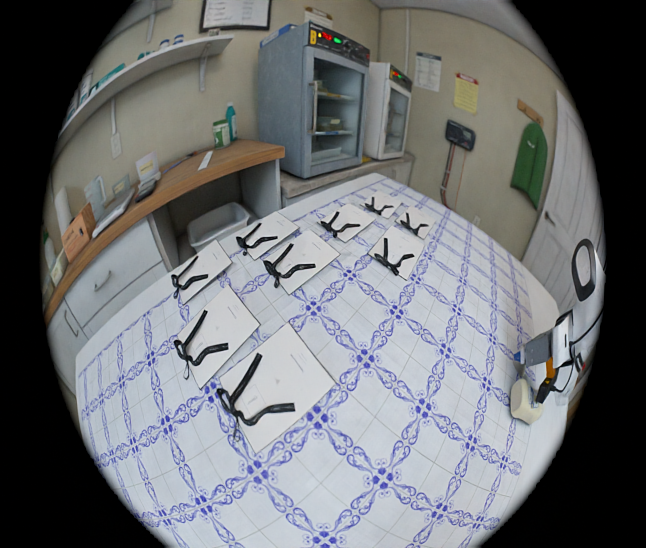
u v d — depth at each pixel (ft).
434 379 0.787
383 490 0.431
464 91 3.116
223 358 0.805
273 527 0.290
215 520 0.227
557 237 1.710
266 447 0.569
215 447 0.509
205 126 2.577
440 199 5.329
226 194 3.499
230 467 0.463
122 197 1.144
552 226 1.845
